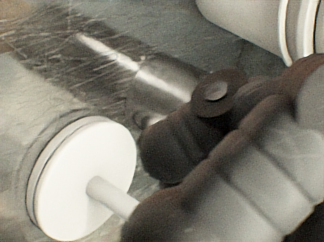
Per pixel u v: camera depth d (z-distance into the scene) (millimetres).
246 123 108
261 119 104
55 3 552
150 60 674
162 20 665
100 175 649
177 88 640
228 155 104
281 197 102
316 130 102
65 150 602
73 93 612
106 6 598
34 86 572
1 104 553
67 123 622
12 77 550
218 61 771
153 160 148
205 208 103
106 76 636
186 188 107
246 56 911
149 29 656
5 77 544
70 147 605
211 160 109
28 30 542
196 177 107
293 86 106
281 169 102
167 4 661
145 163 150
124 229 109
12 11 523
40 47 559
